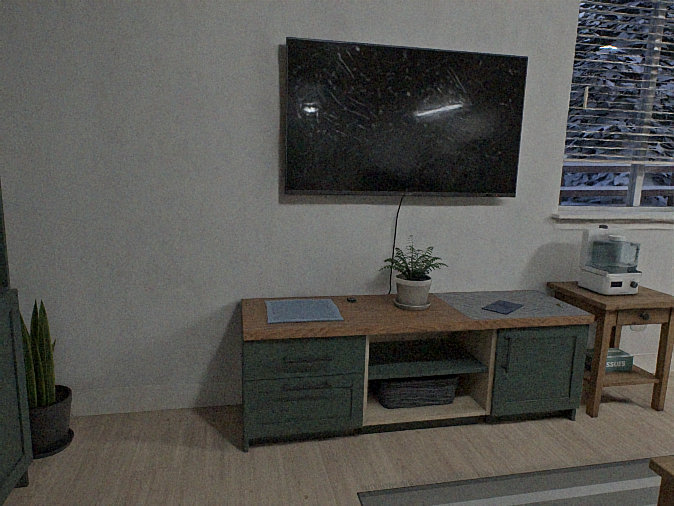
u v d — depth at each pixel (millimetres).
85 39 1930
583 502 1695
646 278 2705
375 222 2317
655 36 2603
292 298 2255
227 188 2146
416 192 2259
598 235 2392
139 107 2014
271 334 1830
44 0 1877
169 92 2028
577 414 2315
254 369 1864
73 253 2061
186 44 2009
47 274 2054
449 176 2279
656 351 2811
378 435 2088
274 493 1704
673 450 2037
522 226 2485
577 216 2479
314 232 2263
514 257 2507
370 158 2184
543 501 1695
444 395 2173
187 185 2108
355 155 2168
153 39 1980
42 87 1928
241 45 2054
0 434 1486
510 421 2234
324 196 2243
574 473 1856
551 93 2388
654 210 2784
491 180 2327
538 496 1720
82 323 2119
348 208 2277
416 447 2007
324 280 2315
